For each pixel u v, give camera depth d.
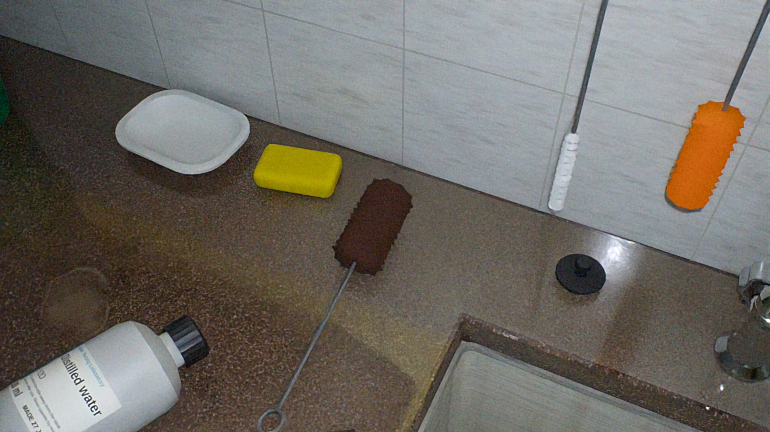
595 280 0.669
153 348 0.556
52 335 0.650
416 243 0.715
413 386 0.614
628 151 0.641
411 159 0.771
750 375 0.609
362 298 0.673
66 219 0.740
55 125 0.833
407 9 0.639
